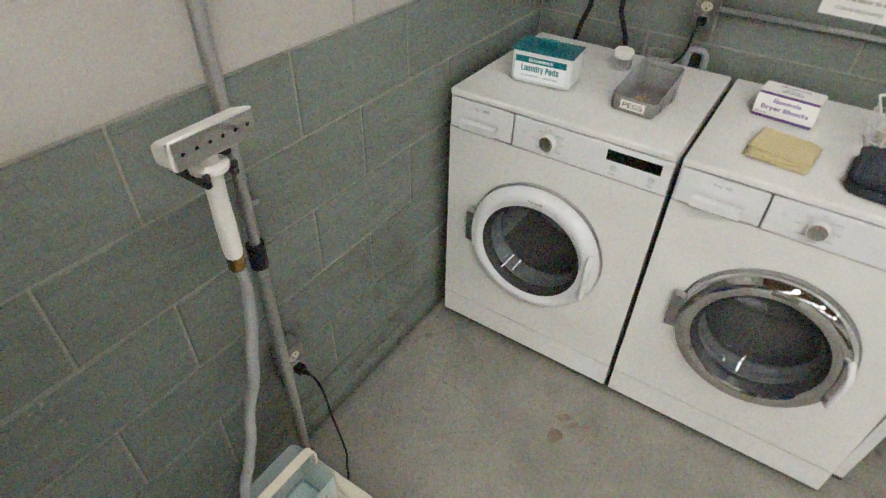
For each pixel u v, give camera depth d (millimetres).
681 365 1771
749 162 1405
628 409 1960
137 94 932
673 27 1889
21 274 882
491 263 1947
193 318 1219
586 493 1724
